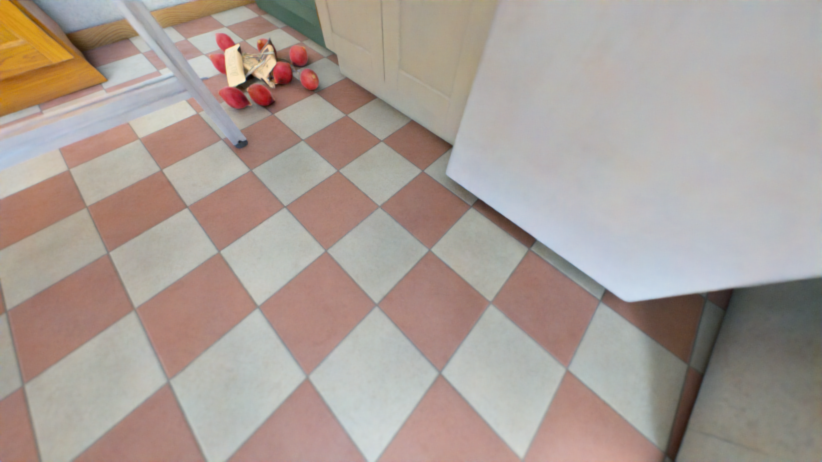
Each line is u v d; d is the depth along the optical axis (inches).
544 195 17.81
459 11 17.62
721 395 16.10
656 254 14.73
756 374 15.53
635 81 10.44
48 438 15.15
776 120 8.54
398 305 19.92
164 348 17.82
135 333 18.25
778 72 7.91
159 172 26.12
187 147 28.11
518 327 19.36
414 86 25.42
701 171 10.82
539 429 16.16
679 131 10.48
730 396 15.69
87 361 17.26
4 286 19.66
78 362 17.21
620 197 14.05
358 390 16.92
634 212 14.04
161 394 16.45
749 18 7.66
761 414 13.97
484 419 16.34
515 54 13.08
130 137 28.63
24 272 20.27
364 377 17.32
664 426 16.46
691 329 19.72
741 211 10.74
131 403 16.15
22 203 23.62
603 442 15.93
